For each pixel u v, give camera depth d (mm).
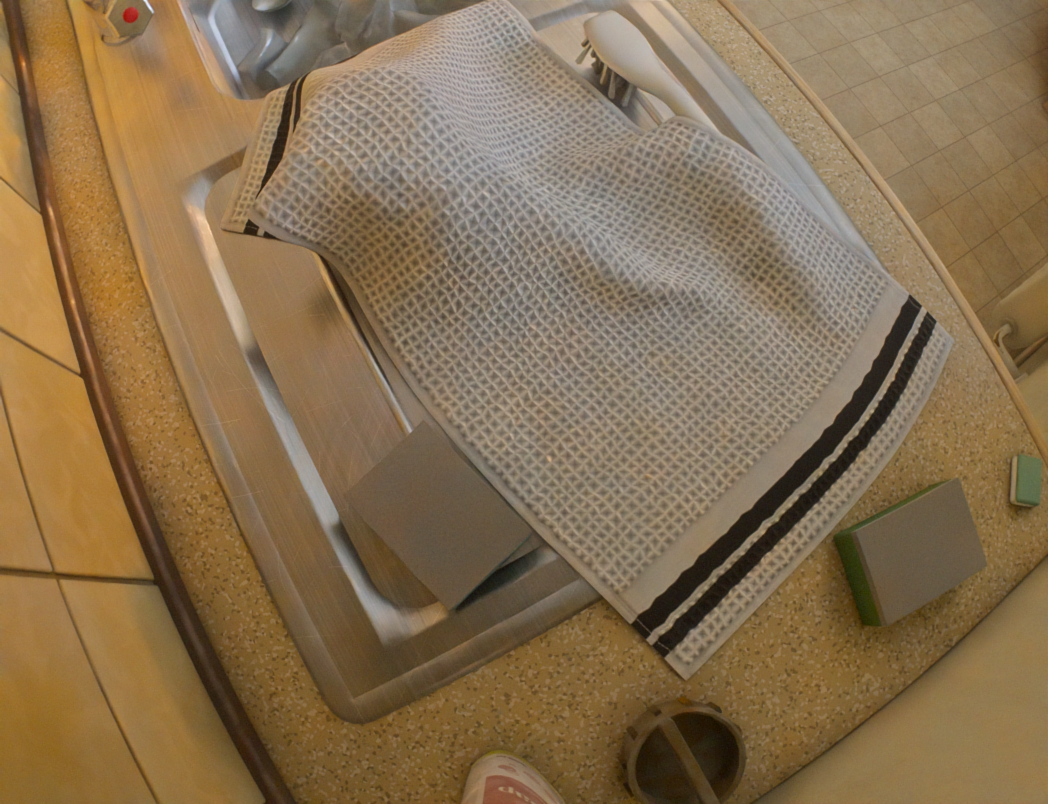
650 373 457
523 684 406
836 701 397
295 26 728
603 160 479
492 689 405
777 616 414
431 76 432
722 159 458
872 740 363
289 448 443
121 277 480
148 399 455
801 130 510
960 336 464
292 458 441
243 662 408
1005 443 441
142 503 418
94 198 500
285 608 414
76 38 549
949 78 1579
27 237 431
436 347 454
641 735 365
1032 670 305
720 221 474
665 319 465
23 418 331
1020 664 319
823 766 372
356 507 402
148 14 479
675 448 442
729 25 541
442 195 397
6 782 189
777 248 457
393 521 400
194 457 444
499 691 405
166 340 462
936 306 470
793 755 389
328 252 431
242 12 738
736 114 511
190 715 346
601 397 453
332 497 441
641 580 416
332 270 483
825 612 414
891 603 380
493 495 404
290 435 448
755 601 414
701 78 520
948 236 1440
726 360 460
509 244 427
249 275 483
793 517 428
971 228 1448
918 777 290
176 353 459
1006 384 454
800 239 459
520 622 412
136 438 447
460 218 408
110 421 431
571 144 506
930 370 450
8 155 443
